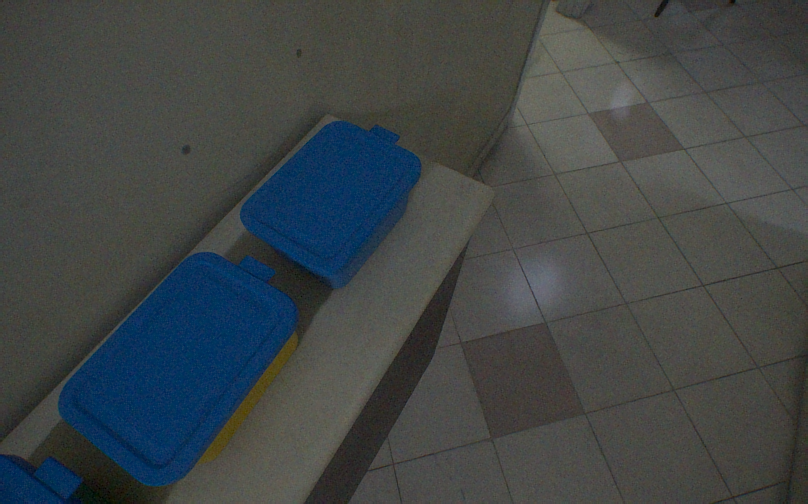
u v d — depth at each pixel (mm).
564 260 1434
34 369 343
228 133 405
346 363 366
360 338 377
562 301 1359
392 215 402
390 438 1160
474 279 1401
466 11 785
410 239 429
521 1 1077
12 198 268
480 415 1188
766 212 1528
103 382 287
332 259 333
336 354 370
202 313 312
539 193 1577
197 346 299
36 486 256
